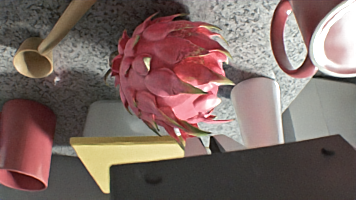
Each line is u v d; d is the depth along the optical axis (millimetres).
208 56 252
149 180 113
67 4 271
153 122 258
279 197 105
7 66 336
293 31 308
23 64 306
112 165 123
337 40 179
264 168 121
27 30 293
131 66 250
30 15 278
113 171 119
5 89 372
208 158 127
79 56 330
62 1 268
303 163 123
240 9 285
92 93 386
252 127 345
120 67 268
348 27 169
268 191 109
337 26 169
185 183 114
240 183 113
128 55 253
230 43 322
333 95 1768
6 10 269
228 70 358
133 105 254
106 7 278
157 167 122
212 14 289
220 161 126
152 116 257
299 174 116
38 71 313
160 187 112
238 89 373
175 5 279
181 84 233
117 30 302
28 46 282
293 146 134
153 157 381
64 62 337
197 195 108
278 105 361
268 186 111
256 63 349
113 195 107
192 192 109
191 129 237
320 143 135
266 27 304
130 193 108
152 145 354
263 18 294
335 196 103
